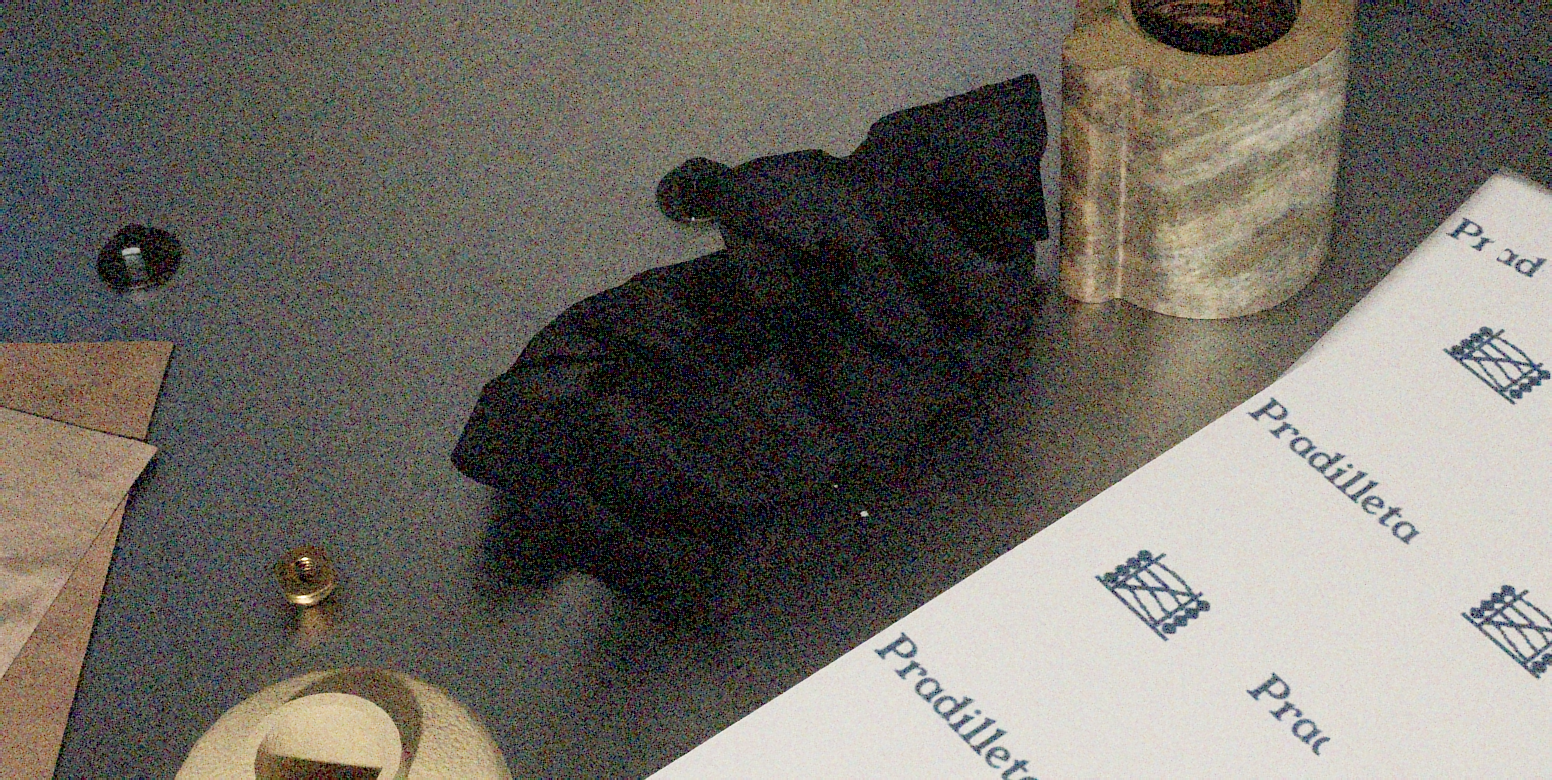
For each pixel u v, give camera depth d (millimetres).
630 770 640
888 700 617
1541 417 667
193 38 840
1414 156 775
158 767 647
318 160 797
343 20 842
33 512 703
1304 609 629
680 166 784
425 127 804
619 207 776
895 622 667
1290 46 684
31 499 706
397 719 537
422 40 833
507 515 697
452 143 799
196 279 764
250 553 693
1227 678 617
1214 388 716
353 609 678
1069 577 639
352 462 713
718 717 650
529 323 745
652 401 658
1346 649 621
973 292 690
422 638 671
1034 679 619
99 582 687
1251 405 673
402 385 731
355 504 703
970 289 689
